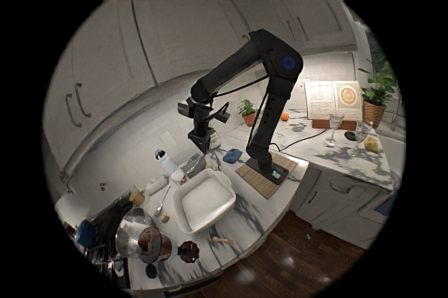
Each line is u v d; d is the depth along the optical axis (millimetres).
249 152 308
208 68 322
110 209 266
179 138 609
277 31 269
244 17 301
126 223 101
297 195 489
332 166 206
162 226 246
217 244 170
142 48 172
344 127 267
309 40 189
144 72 199
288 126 548
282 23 213
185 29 215
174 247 113
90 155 243
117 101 172
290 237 463
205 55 291
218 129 765
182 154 641
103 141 303
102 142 299
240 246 151
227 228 211
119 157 388
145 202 387
